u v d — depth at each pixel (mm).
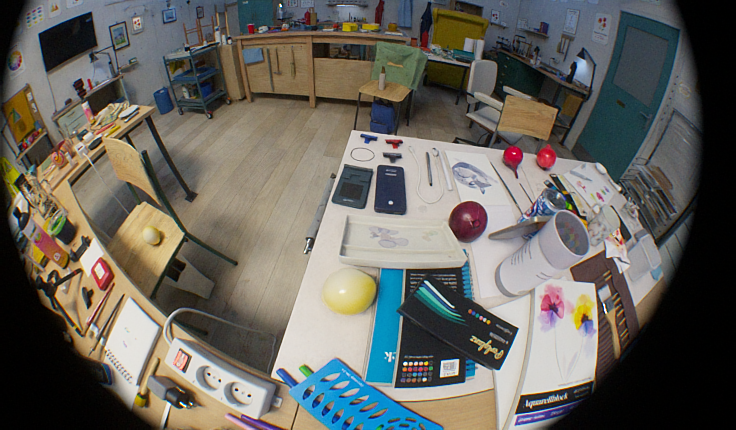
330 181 566
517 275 206
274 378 136
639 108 649
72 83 973
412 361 145
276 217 1163
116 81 1666
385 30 2099
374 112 1882
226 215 1124
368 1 3573
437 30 2634
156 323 140
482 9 2913
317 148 1761
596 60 1240
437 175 496
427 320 180
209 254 879
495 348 124
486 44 3519
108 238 439
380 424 78
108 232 720
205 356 121
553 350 92
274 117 2190
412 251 290
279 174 1478
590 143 1421
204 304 634
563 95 1964
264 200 1264
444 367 130
